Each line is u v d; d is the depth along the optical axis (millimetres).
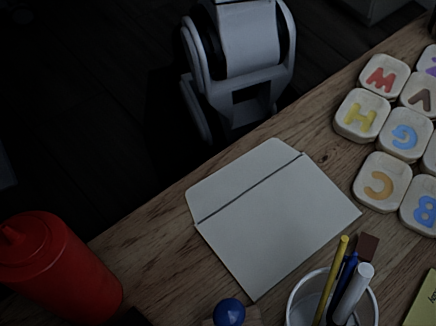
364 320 487
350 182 579
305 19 1810
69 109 1407
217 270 491
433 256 541
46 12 1610
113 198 1272
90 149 1343
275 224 525
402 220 553
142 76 1523
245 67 819
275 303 482
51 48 1526
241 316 406
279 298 485
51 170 1288
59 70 1482
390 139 602
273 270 495
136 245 491
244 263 494
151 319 454
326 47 1742
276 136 600
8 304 440
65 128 1368
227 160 568
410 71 708
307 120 623
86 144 1350
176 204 525
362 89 644
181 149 1202
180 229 509
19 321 434
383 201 559
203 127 1087
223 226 513
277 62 860
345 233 539
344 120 610
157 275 478
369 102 635
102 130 1385
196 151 1206
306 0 1875
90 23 1615
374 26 1854
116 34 1606
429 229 548
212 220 515
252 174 561
